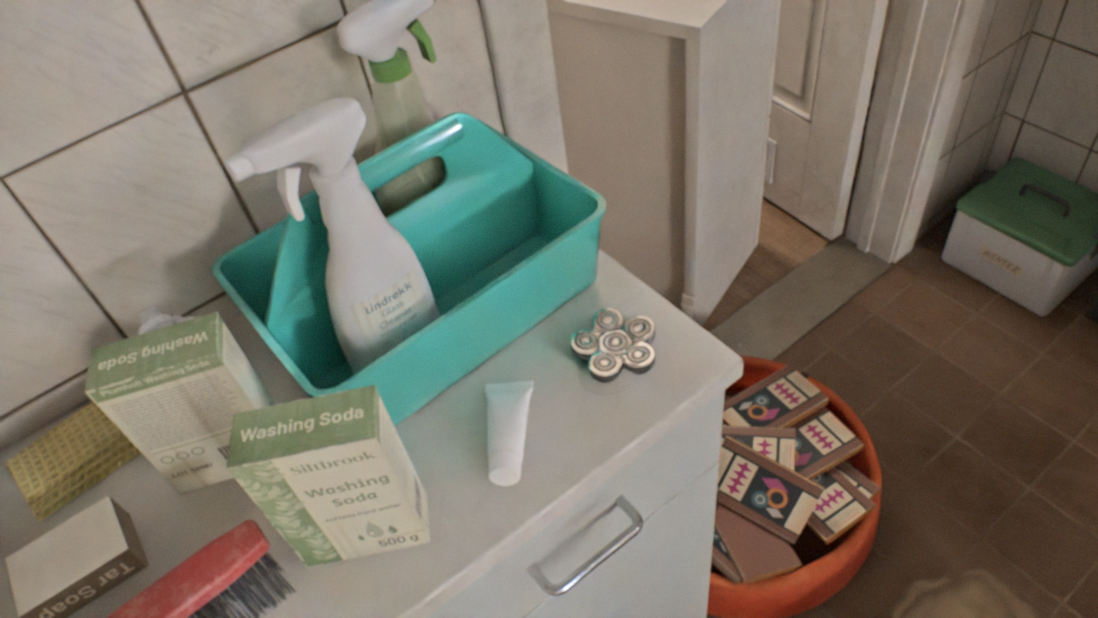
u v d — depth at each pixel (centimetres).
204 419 60.1
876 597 132.6
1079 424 149.3
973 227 170.2
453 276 76.6
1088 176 169.7
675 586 95.1
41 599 56.8
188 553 61.6
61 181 62.5
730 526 128.7
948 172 177.6
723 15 127.0
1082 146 167.5
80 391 73.7
